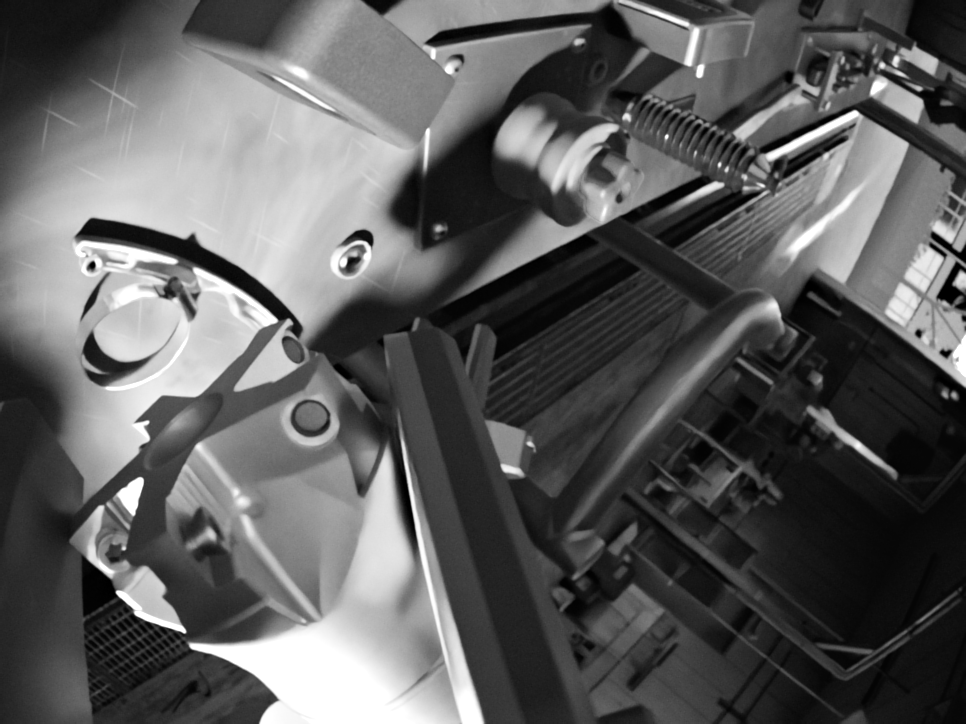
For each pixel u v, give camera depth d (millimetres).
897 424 8024
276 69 216
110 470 397
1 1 181
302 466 72
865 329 7872
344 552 71
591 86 539
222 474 73
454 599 52
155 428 85
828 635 7276
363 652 77
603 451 948
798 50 830
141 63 259
